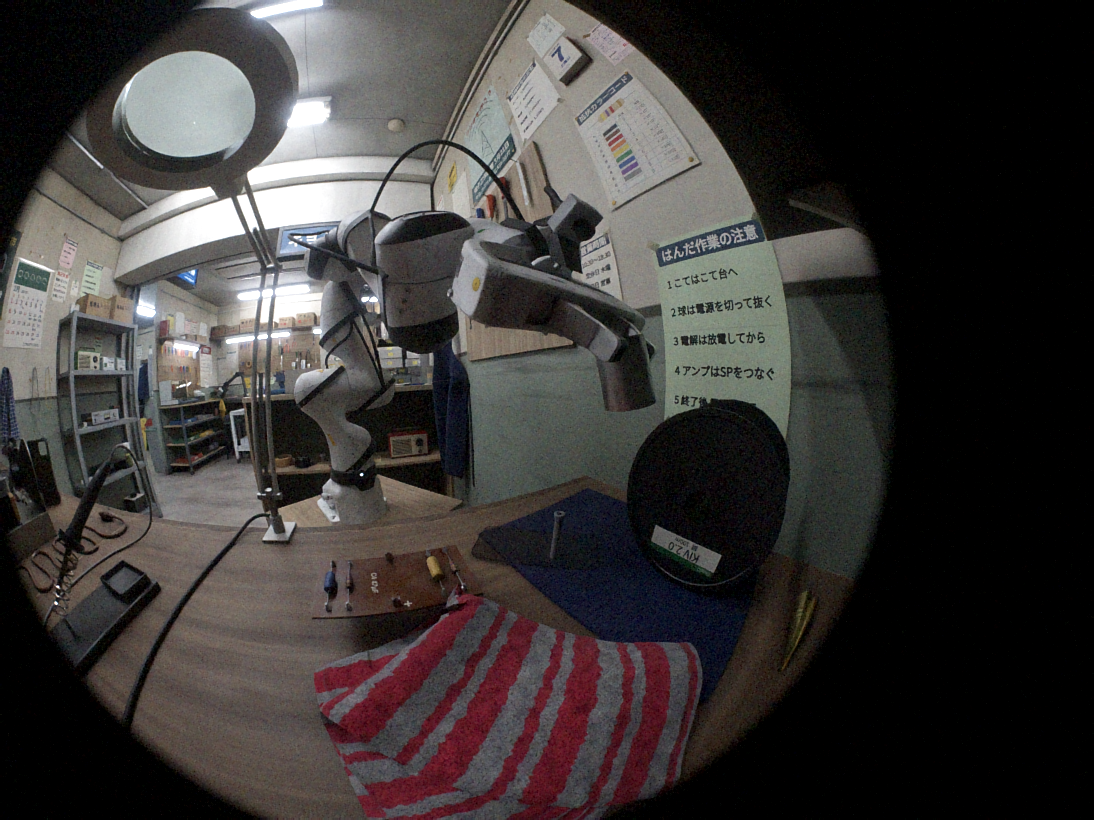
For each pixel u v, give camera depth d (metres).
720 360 0.212
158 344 1.904
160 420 1.958
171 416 2.191
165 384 1.974
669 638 0.085
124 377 1.058
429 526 0.332
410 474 1.697
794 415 0.103
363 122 0.909
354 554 0.265
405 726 0.057
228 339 3.282
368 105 0.783
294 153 1.018
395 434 1.487
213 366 3.340
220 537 0.248
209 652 0.080
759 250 0.114
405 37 0.358
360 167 1.216
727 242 0.158
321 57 0.381
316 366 3.949
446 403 1.273
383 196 1.352
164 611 0.092
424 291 0.275
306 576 0.215
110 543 0.120
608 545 0.229
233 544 0.241
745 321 0.165
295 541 0.278
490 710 0.067
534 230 0.207
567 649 0.101
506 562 0.243
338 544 0.283
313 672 0.102
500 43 0.341
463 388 1.193
